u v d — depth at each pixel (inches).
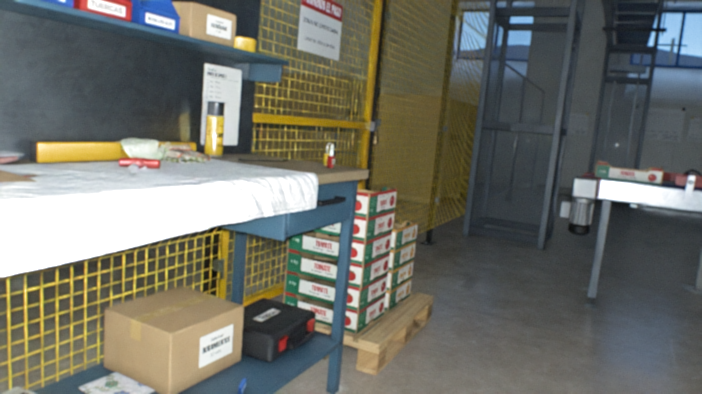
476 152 209.41
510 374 94.03
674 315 135.56
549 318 125.35
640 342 114.68
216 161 68.94
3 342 87.67
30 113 53.68
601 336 116.40
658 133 382.94
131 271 131.63
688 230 286.26
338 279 79.50
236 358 70.28
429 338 107.16
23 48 52.02
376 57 131.90
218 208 48.91
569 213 132.48
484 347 105.03
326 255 93.42
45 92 54.78
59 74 55.88
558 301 139.20
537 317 125.33
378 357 88.82
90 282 120.88
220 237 87.71
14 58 51.38
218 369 67.32
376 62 132.32
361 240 90.03
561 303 137.70
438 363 96.02
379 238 94.98
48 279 120.03
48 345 88.38
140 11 56.06
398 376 89.66
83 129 59.44
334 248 92.56
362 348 89.81
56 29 54.80
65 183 40.97
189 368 62.55
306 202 62.58
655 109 382.43
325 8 108.03
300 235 95.51
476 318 121.10
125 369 63.62
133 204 39.91
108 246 38.34
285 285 98.06
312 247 94.58
